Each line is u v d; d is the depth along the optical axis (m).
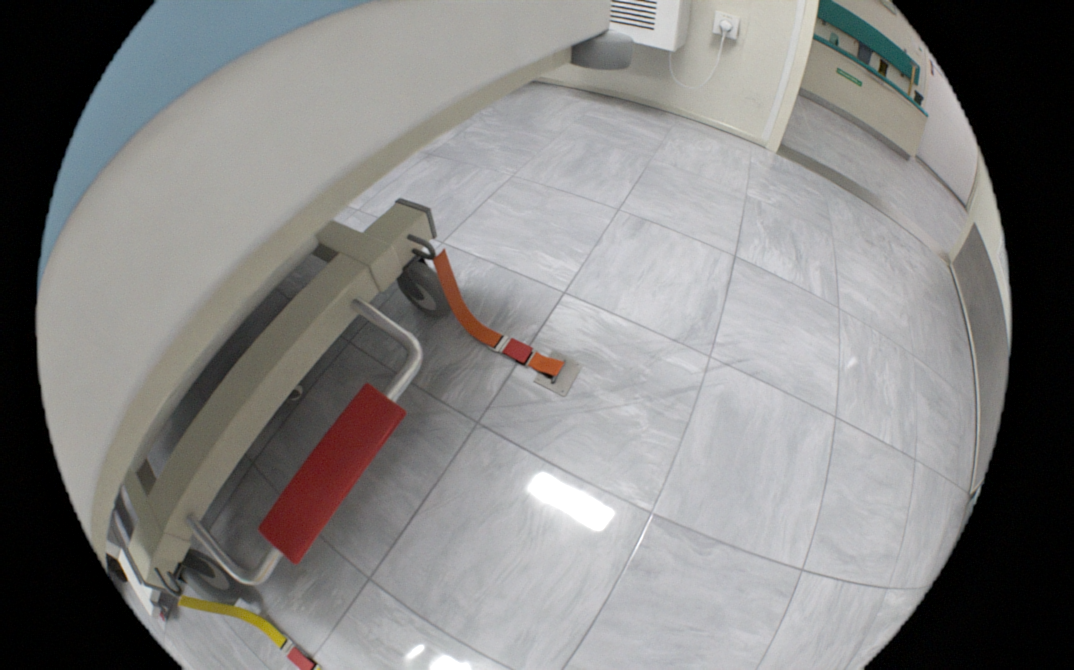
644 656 0.354
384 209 0.904
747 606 0.375
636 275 0.746
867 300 0.695
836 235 0.836
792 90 0.884
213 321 0.127
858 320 0.661
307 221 0.156
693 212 0.868
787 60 0.818
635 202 0.888
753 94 0.996
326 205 0.162
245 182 0.099
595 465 0.531
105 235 0.055
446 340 0.668
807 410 0.552
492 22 0.163
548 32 0.212
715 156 1.045
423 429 0.571
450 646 0.376
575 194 0.908
